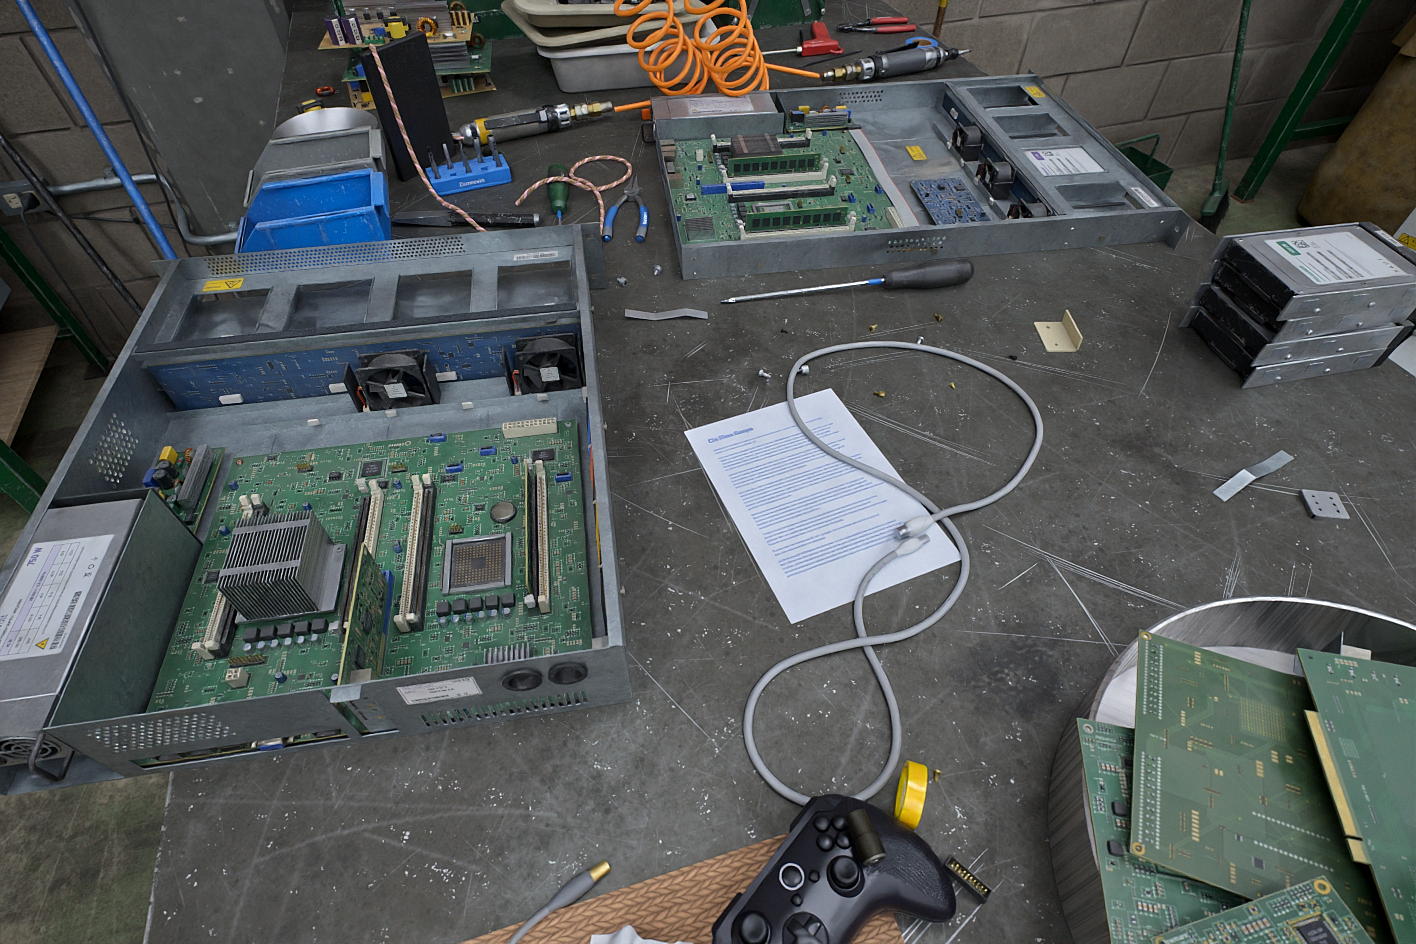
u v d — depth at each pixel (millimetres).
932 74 1326
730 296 892
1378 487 691
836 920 424
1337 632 544
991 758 528
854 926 426
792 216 948
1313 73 2371
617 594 518
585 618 594
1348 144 2350
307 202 956
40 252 1909
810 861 445
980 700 557
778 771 523
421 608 592
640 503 683
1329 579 625
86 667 497
